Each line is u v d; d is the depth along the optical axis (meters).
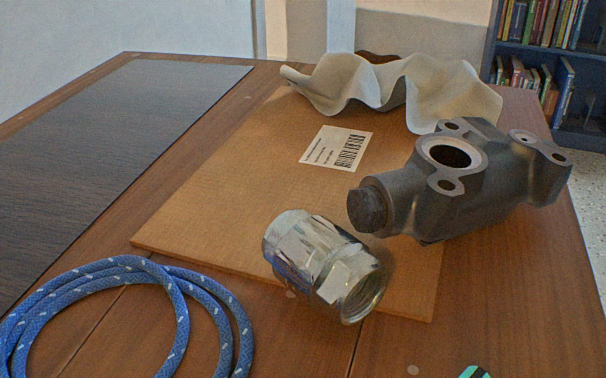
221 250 0.312
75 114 0.505
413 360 0.242
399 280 0.286
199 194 0.367
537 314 0.263
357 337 0.258
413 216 0.270
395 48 2.144
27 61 0.545
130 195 0.375
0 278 0.292
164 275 0.280
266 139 0.439
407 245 0.313
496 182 0.293
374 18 2.093
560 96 1.805
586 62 1.872
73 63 0.626
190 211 0.349
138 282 0.289
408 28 2.070
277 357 0.246
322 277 0.239
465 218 0.294
